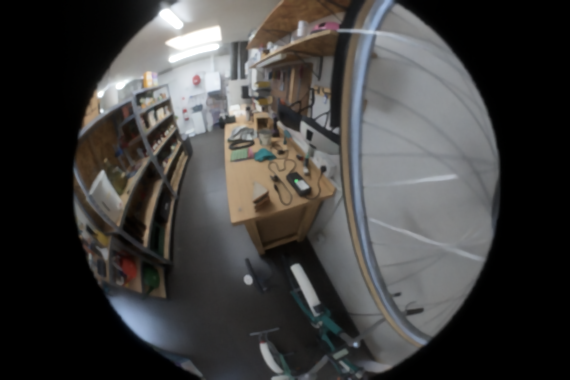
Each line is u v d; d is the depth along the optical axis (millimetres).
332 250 942
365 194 557
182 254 1116
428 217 259
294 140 1104
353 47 103
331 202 848
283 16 309
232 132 1205
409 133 287
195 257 1136
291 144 1178
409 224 341
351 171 216
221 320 683
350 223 237
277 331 683
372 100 377
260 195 618
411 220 332
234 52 1740
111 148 465
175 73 1979
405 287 302
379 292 163
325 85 582
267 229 1050
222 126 3594
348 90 159
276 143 1177
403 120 291
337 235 846
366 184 540
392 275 398
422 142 249
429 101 167
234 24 769
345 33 100
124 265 319
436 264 186
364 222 217
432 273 189
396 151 359
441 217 206
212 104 3344
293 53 473
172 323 403
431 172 239
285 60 757
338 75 175
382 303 146
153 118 1058
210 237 1354
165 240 1077
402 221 373
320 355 416
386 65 237
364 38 79
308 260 1272
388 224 444
